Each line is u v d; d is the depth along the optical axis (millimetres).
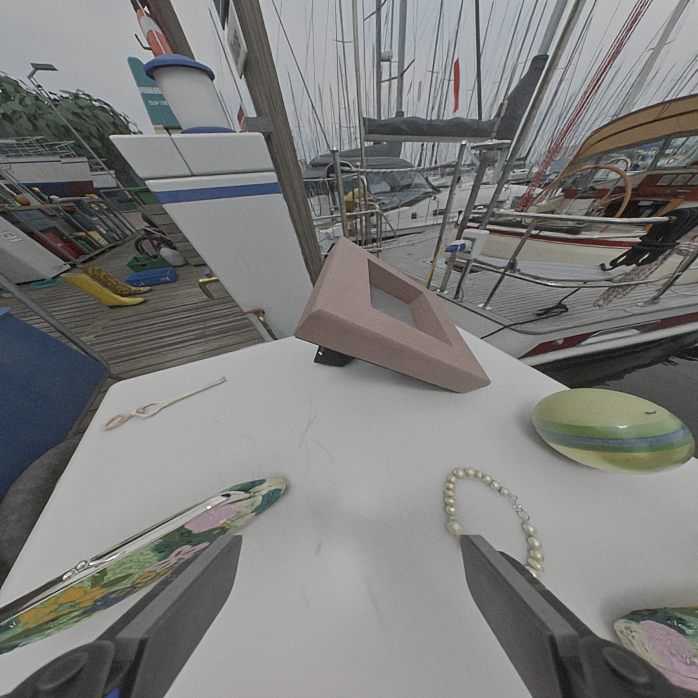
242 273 636
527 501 156
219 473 186
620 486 159
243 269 628
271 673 108
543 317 1233
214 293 1896
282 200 536
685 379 1921
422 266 2091
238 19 442
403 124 4146
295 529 152
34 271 2438
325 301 136
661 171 2596
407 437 200
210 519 117
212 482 180
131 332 1444
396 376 262
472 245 1112
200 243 539
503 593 54
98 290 1639
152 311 1680
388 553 139
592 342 1441
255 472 184
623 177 1749
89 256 3226
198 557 62
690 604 116
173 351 1233
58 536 158
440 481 170
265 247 604
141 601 51
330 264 196
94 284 1609
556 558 132
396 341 154
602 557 131
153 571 115
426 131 4364
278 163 637
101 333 1457
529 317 1264
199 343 1281
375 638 114
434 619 117
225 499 119
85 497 178
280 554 142
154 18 1011
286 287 728
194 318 1541
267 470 185
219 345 1250
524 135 801
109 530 159
